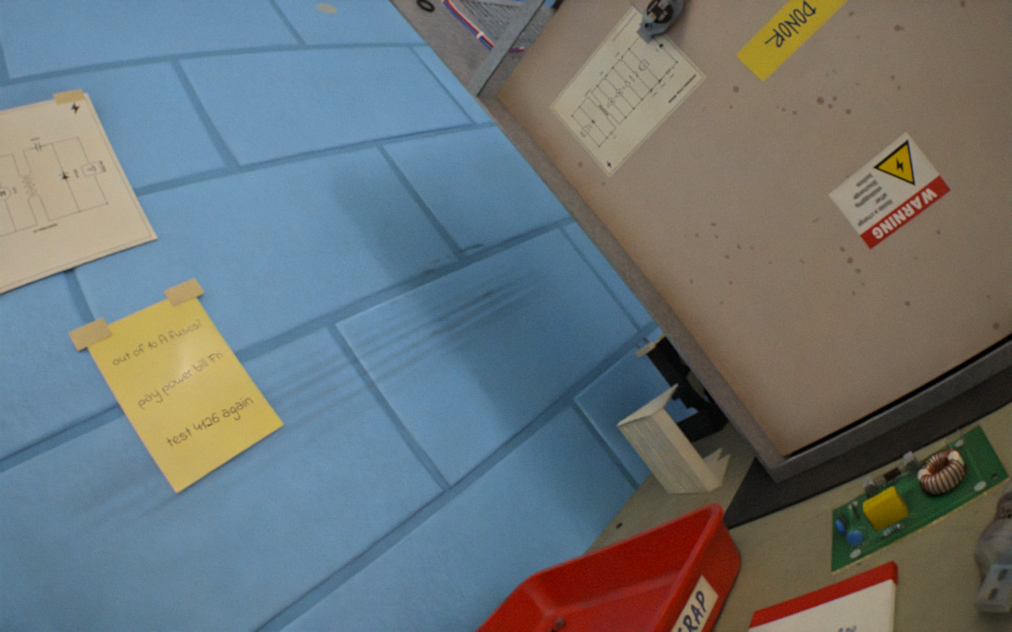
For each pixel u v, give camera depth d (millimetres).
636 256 408
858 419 358
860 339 327
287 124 628
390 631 399
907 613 174
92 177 446
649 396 727
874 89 277
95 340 382
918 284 295
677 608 251
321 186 609
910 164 278
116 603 300
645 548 358
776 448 387
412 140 742
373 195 647
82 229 418
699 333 397
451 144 784
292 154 608
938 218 277
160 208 478
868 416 349
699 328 396
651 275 405
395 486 472
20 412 322
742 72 320
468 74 428
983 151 250
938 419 273
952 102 253
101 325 390
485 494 518
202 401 412
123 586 309
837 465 324
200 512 369
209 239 493
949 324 290
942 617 158
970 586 160
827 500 301
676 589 253
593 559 389
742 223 352
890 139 281
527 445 577
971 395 264
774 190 333
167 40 589
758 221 346
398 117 751
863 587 202
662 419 461
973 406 254
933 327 296
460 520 489
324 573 397
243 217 528
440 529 473
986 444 220
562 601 420
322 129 656
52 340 362
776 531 314
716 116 339
